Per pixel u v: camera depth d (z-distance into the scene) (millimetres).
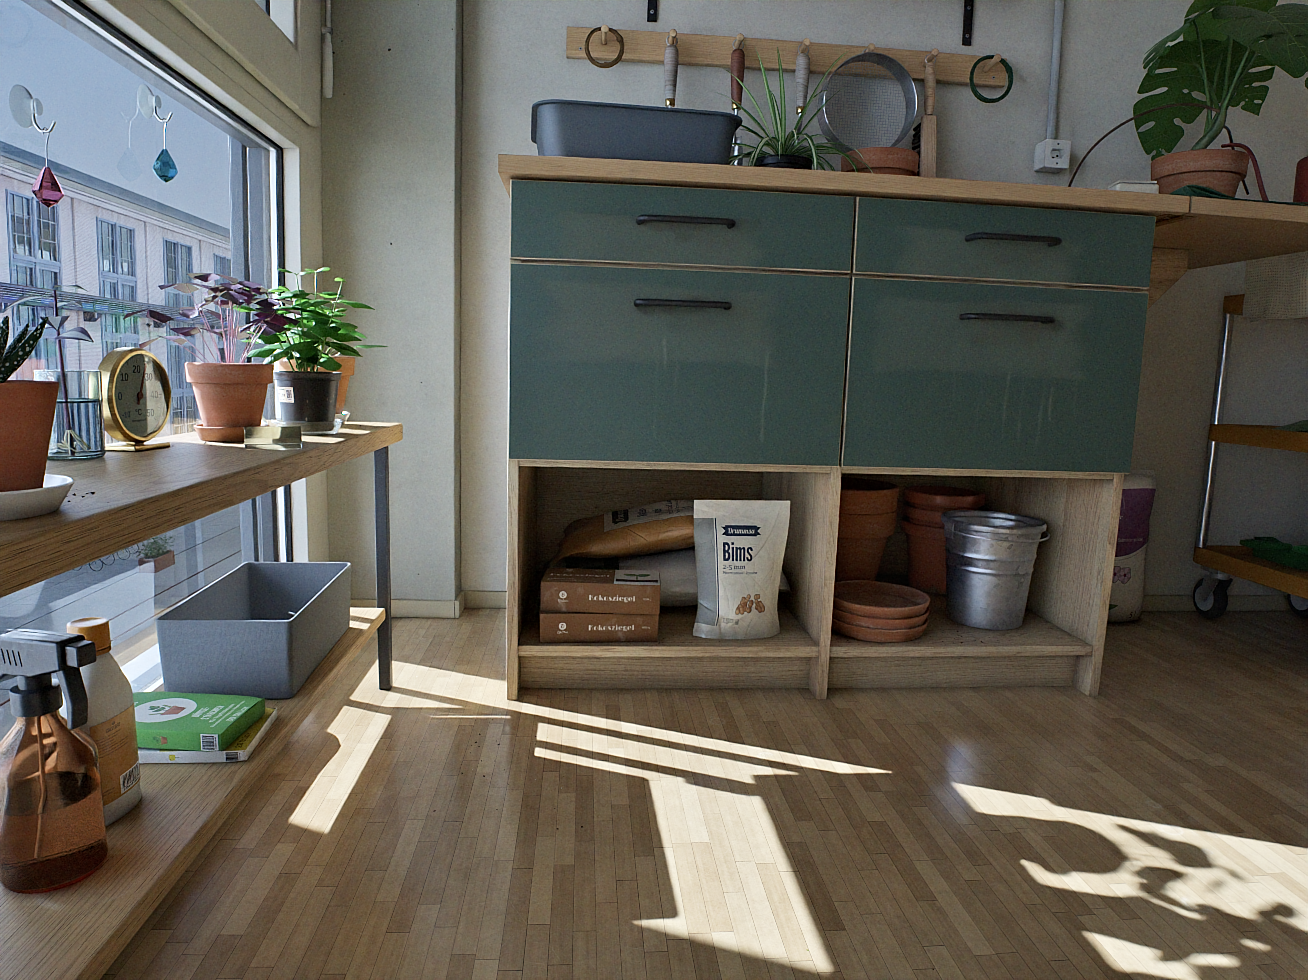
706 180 1228
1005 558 1484
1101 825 1016
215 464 766
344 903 828
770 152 1789
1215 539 2004
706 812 1032
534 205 1234
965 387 1325
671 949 779
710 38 1726
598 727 1271
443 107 1651
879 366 1310
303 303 1087
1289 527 2015
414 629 1713
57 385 502
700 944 788
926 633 1487
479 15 1703
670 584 1542
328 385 1104
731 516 1418
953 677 1474
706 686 1441
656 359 1282
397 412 1733
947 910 846
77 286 721
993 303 1308
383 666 1382
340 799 1031
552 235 1243
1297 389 1963
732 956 772
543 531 1850
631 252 1255
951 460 1341
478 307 1791
